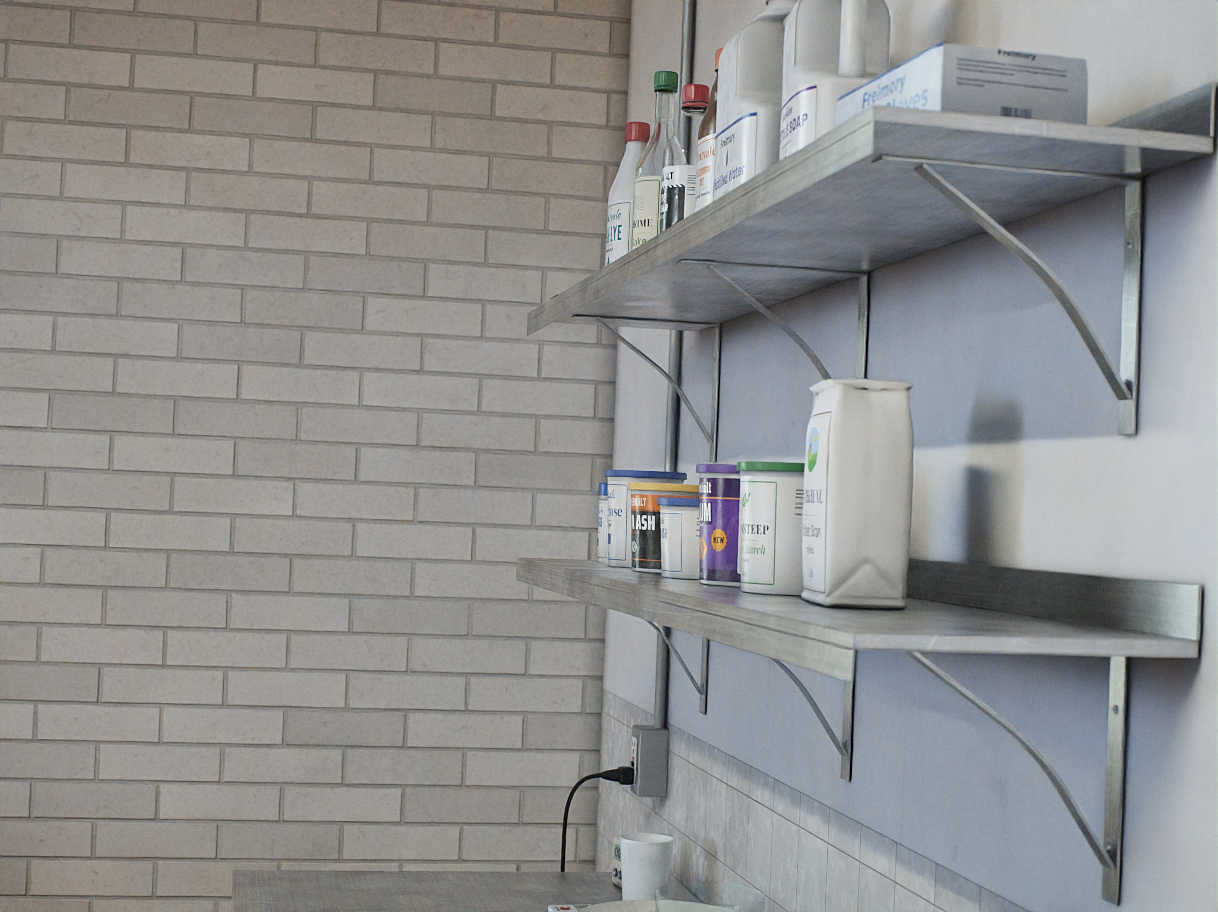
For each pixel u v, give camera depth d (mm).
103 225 3201
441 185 3322
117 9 3214
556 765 3338
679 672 2802
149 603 3201
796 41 1727
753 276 2111
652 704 2967
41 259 3178
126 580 3194
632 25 3383
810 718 2168
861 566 1580
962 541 1744
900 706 1882
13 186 3171
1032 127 1284
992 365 1694
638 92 3302
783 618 1407
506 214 3344
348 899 2509
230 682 3226
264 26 3265
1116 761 1410
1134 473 1415
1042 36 1617
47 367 3176
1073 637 1289
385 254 3298
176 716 3206
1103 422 1470
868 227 1720
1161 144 1304
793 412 2294
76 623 3175
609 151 3385
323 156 3280
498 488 3329
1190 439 1334
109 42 3210
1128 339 1425
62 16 3194
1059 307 1560
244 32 3257
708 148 2108
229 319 3240
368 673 3274
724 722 2538
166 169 3224
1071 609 1497
